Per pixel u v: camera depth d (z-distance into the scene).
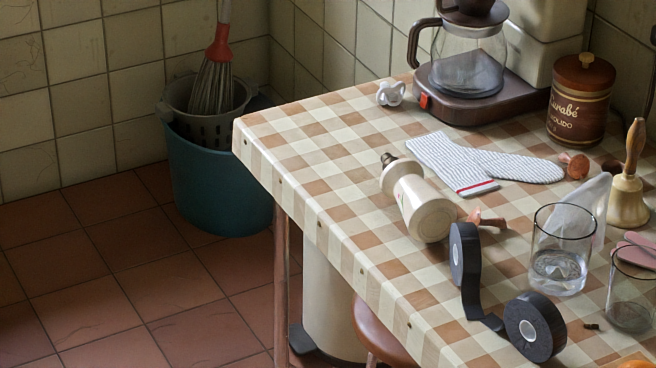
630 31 1.908
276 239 2.065
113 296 2.756
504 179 1.827
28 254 2.875
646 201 1.787
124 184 3.120
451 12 1.905
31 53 2.863
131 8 2.931
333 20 2.816
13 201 3.051
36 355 2.592
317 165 1.849
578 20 1.924
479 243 1.570
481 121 1.937
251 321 2.695
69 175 3.092
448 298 1.597
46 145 3.013
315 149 1.885
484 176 1.823
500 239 1.705
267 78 3.242
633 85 1.935
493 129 1.943
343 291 2.458
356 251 1.677
